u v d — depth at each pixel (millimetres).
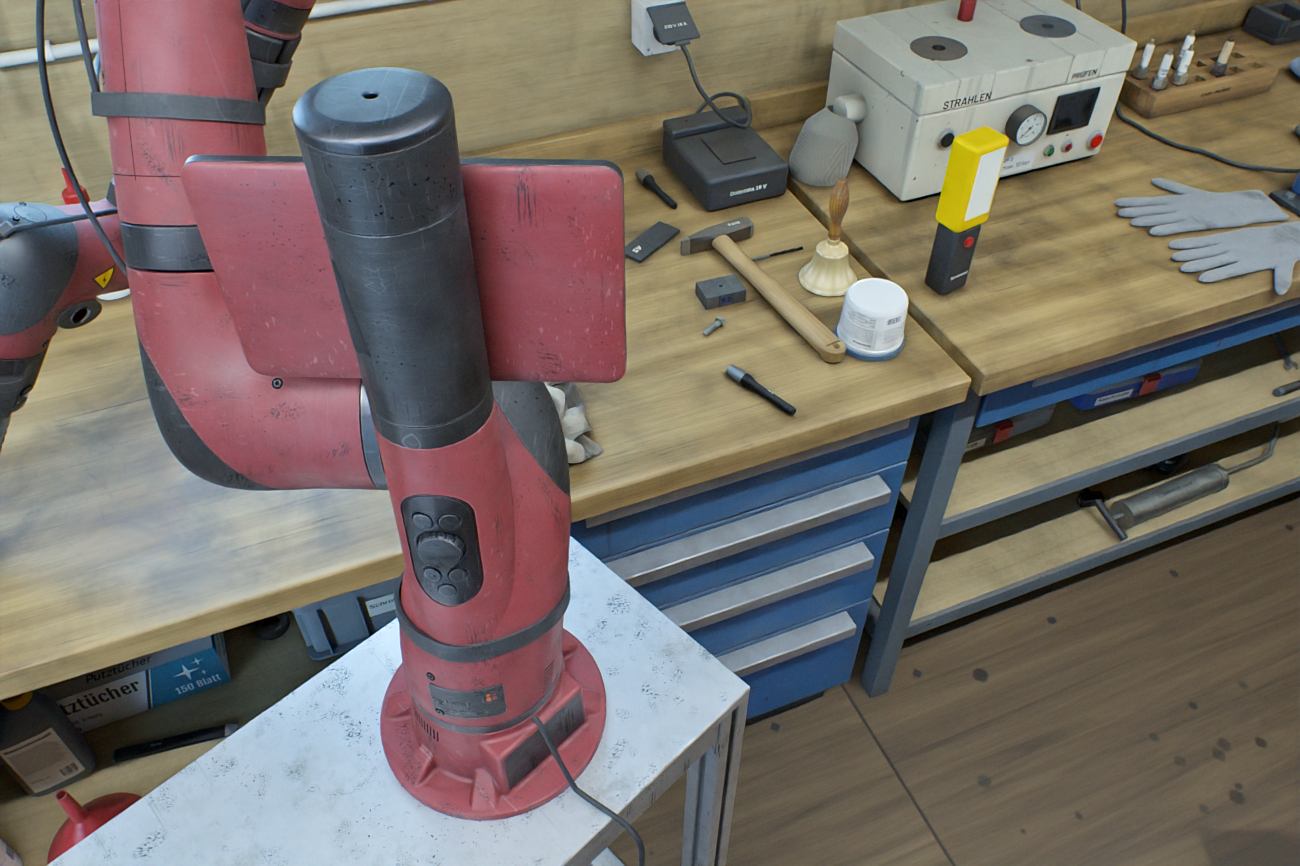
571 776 863
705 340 1327
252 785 885
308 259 602
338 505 1125
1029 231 1504
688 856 1204
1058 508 2027
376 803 872
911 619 1839
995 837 1729
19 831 1570
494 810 856
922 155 1492
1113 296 1387
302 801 874
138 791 1615
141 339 726
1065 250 1467
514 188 564
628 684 954
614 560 1316
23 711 1495
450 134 517
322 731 922
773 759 1836
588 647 984
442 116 505
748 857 1708
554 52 1533
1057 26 1550
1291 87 1830
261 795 878
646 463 1167
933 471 1490
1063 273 1426
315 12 1344
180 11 651
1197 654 1986
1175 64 1790
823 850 1716
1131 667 1967
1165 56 1705
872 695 1915
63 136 1347
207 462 737
